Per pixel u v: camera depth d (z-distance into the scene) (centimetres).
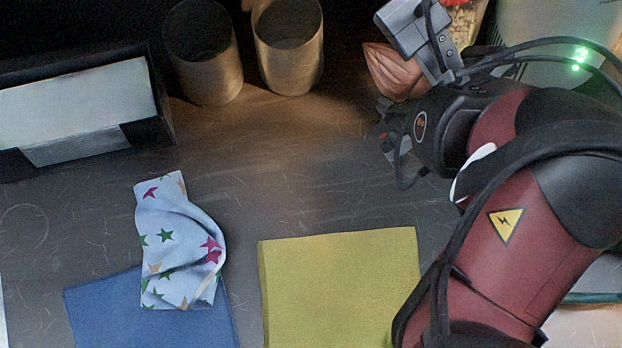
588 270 98.6
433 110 61.2
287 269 100.0
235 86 102.8
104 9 101.0
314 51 96.3
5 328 102.1
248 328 100.2
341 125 103.6
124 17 103.2
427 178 101.7
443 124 59.9
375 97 103.9
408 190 101.7
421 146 63.0
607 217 51.4
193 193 103.4
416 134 63.6
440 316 43.9
